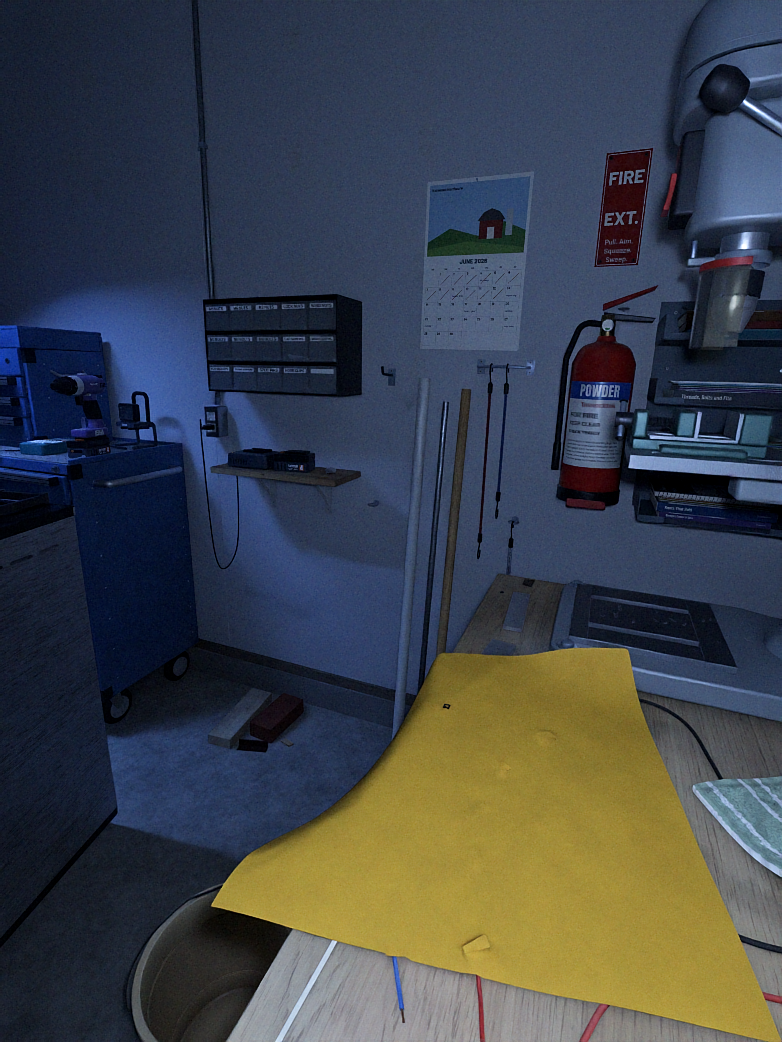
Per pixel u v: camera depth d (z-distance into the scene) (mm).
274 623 1959
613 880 342
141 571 1792
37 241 1963
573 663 569
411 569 1567
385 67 1357
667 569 1385
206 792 1543
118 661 1746
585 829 380
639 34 1143
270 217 1580
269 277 1629
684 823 390
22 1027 973
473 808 396
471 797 409
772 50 424
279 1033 260
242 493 1871
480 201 1344
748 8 425
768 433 524
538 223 1308
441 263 1418
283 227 1572
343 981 283
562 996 277
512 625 688
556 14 1191
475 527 1564
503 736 479
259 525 1876
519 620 702
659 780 430
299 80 1449
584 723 497
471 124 1313
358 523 1716
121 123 1701
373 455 1637
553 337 1357
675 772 442
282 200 1552
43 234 1943
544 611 742
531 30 1217
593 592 721
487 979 286
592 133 1219
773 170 458
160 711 1903
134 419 1784
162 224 1733
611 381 1181
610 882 341
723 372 1231
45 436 1756
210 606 2065
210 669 2129
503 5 1226
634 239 1237
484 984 283
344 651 1864
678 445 551
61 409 1798
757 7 422
